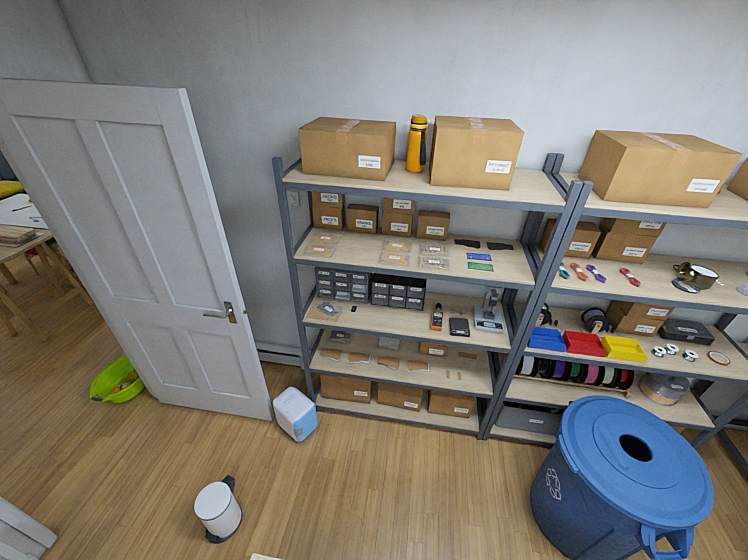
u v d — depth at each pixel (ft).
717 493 6.743
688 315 6.373
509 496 6.592
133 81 5.456
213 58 5.078
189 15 4.804
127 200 4.756
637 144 4.000
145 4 4.809
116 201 4.796
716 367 5.539
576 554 5.641
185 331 6.281
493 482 6.792
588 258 5.539
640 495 4.423
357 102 5.122
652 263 5.481
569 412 5.484
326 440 7.396
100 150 4.364
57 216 5.128
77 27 5.121
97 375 8.601
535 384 6.761
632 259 5.434
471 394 6.646
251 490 6.550
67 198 4.956
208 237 4.913
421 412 7.647
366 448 7.278
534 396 6.532
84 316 10.329
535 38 4.357
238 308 5.692
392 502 6.450
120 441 7.251
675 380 6.383
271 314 8.129
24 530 5.306
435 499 6.513
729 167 3.890
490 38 4.429
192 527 6.037
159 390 7.685
